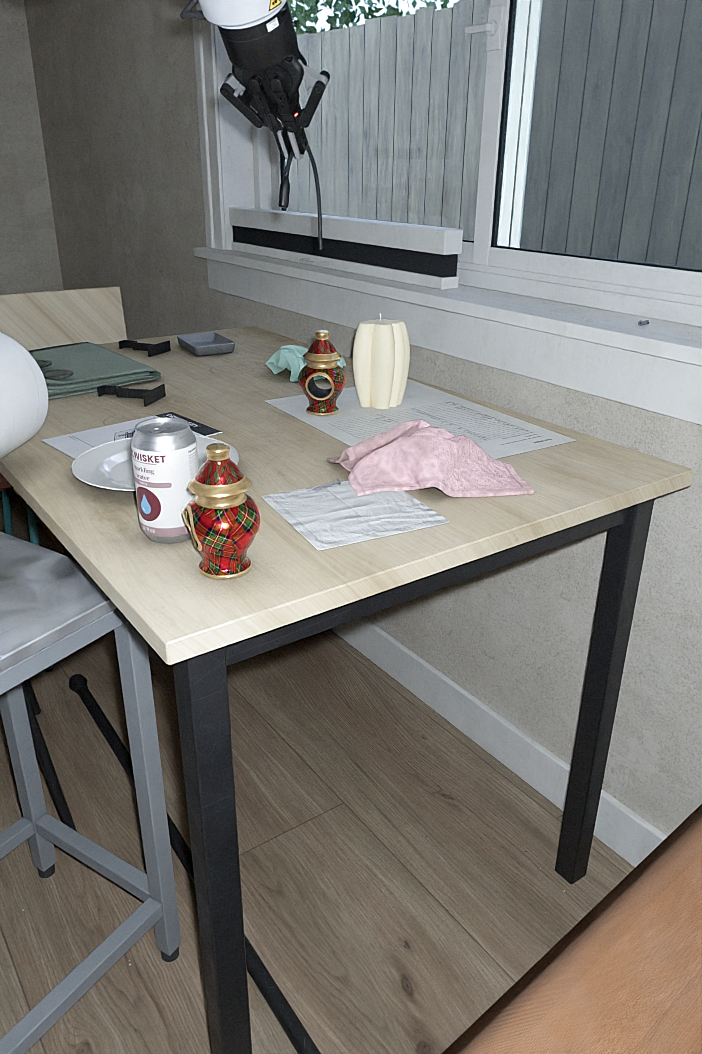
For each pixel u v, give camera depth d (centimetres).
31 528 182.1
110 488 94.0
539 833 147.6
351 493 97.8
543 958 61.4
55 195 314.0
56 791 141.3
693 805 128.4
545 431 120.8
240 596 74.9
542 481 102.2
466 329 142.7
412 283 155.5
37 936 127.4
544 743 154.3
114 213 268.7
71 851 128.0
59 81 281.4
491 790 157.6
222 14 77.8
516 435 119.0
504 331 135.4
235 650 77.4
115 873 122.4
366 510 93.1
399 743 170.1
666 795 132.5
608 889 136.4
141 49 224.1
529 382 135.6
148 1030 113.8
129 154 247.5
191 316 238.6
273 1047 111.8
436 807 153.4
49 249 325.7
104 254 285.5
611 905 64.5
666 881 63.6
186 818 150.4
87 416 126.4
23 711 124.2
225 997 93.6
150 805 109.5
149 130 232.0
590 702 122.9
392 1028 114.3
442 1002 117.9
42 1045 111.8
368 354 127.3
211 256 209.4
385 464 101.2
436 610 172.8
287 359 145.7
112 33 237.0
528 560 146.0
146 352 168.1
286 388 142.6
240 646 77.6
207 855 83.7
